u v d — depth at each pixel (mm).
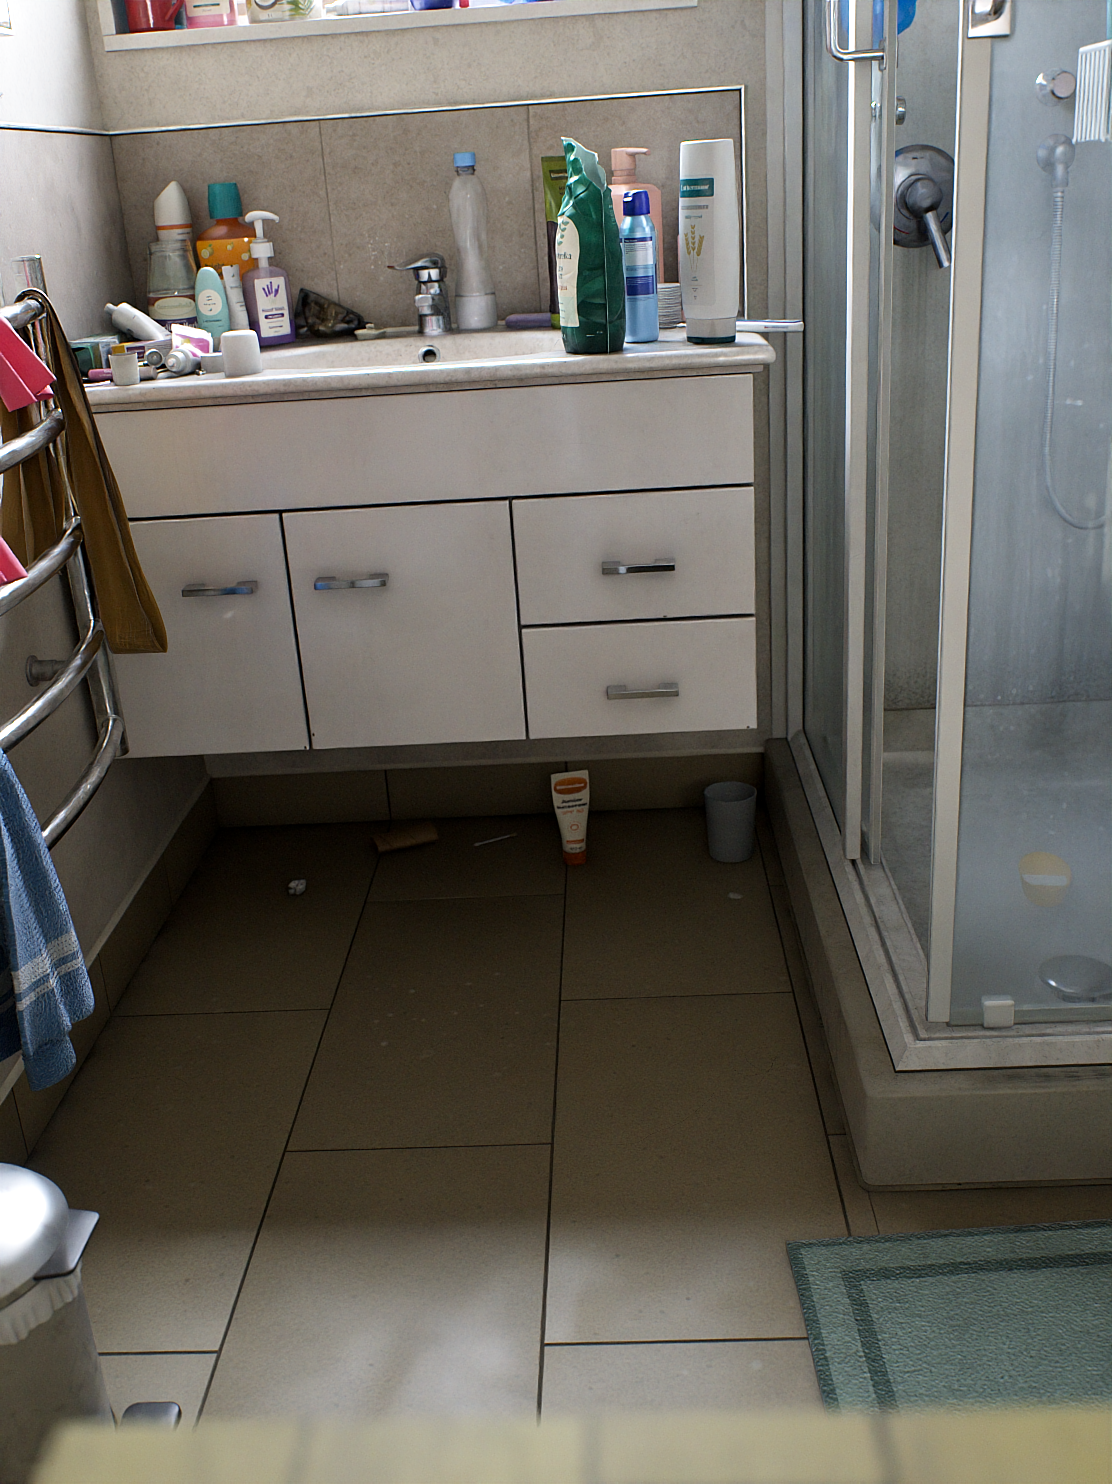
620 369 1709
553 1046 1803
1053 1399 1238
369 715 1897
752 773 2416
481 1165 1594
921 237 2094
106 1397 1227
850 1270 1397
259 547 1819
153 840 2172
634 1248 1455
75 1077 1807
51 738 1805
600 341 1729
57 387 1582
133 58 2058
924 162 2056
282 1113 1708
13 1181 1168
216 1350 1363
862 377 1687
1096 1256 1393
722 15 2011
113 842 2004
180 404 1757
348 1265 1459
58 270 1871
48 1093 1720
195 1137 1675
